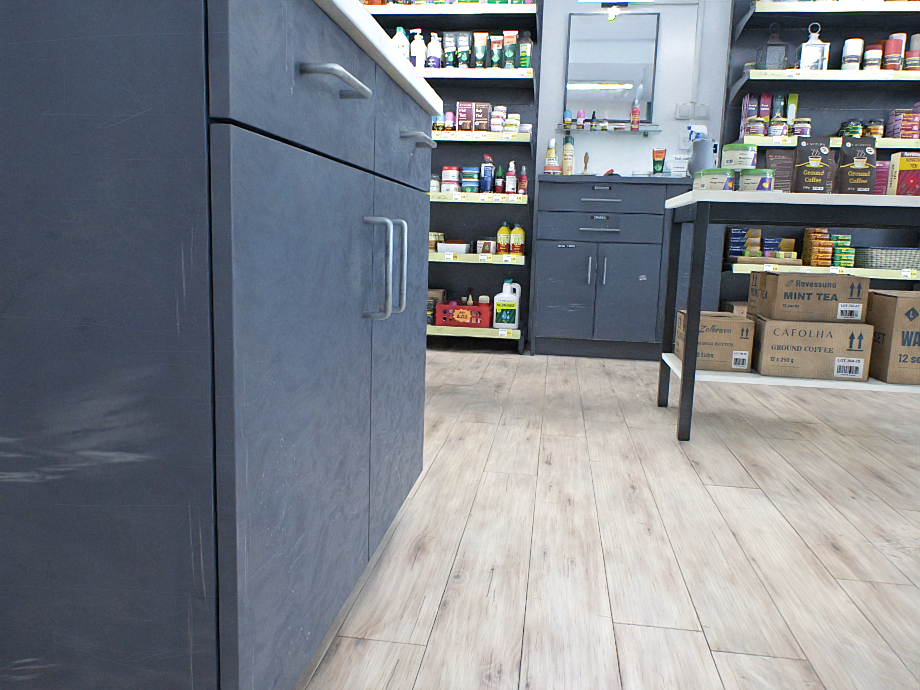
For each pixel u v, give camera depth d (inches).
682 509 63.28
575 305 140.77
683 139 153.16
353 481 38.55
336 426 34.92
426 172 54.58
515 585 48.34
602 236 138.15
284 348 27.59
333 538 35.43
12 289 23.86
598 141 155.91
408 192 48.52
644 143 154.71
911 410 106.09
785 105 139.99
